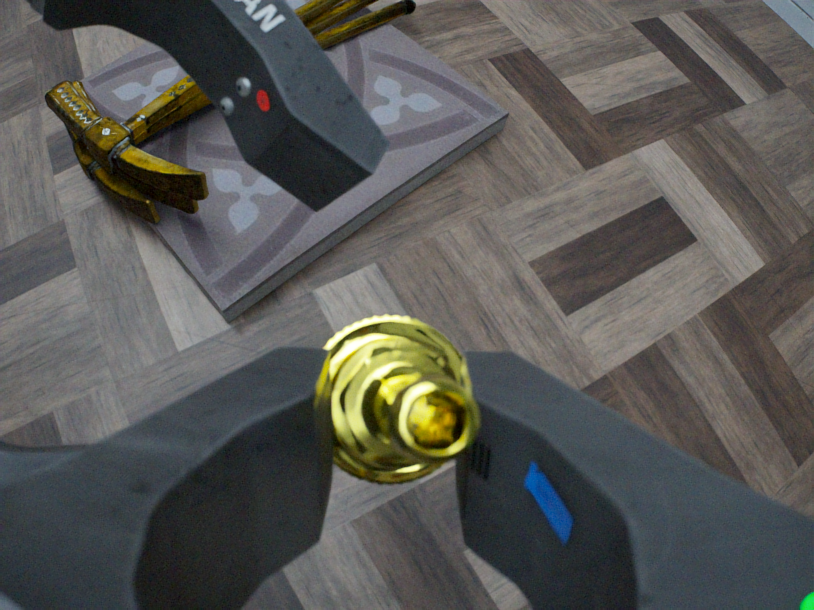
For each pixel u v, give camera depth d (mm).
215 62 118
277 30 112
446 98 354
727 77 426
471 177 348
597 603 59
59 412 262
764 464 281
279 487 80
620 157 368
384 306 305
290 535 84
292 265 298
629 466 64
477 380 91
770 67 445
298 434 83
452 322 304
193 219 300
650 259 334
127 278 298
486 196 342
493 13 425
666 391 297
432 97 353
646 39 434
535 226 336
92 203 318
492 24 418
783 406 298
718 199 362
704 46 442
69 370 272
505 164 355
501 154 358
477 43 406
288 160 124
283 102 110
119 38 384
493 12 426
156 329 287
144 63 351
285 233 300
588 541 62
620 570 53
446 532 256
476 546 88
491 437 82
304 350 102
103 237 308
